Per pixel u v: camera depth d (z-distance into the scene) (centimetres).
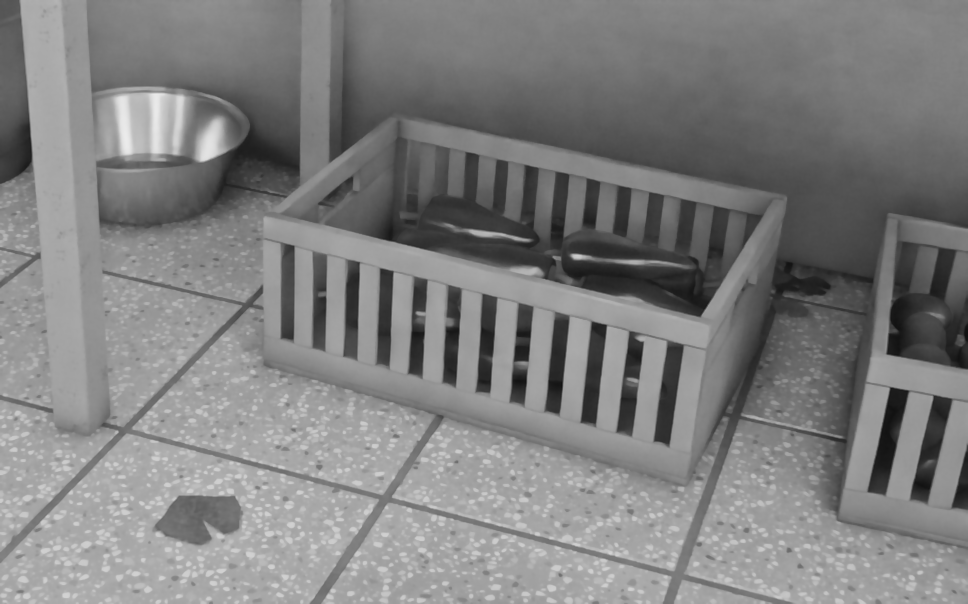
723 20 196.0
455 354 175.5
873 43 190.4
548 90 208.9
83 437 166.1
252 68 224.4
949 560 152.4
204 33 224.8
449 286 176.6
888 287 160.8
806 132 198.3
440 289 164.7
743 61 197.3
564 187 214.3
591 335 166.5
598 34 202.9
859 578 149.5
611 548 152.3
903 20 187.9
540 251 196.6
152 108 226.6
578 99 207.9
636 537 154.0
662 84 202.6
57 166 151.9
